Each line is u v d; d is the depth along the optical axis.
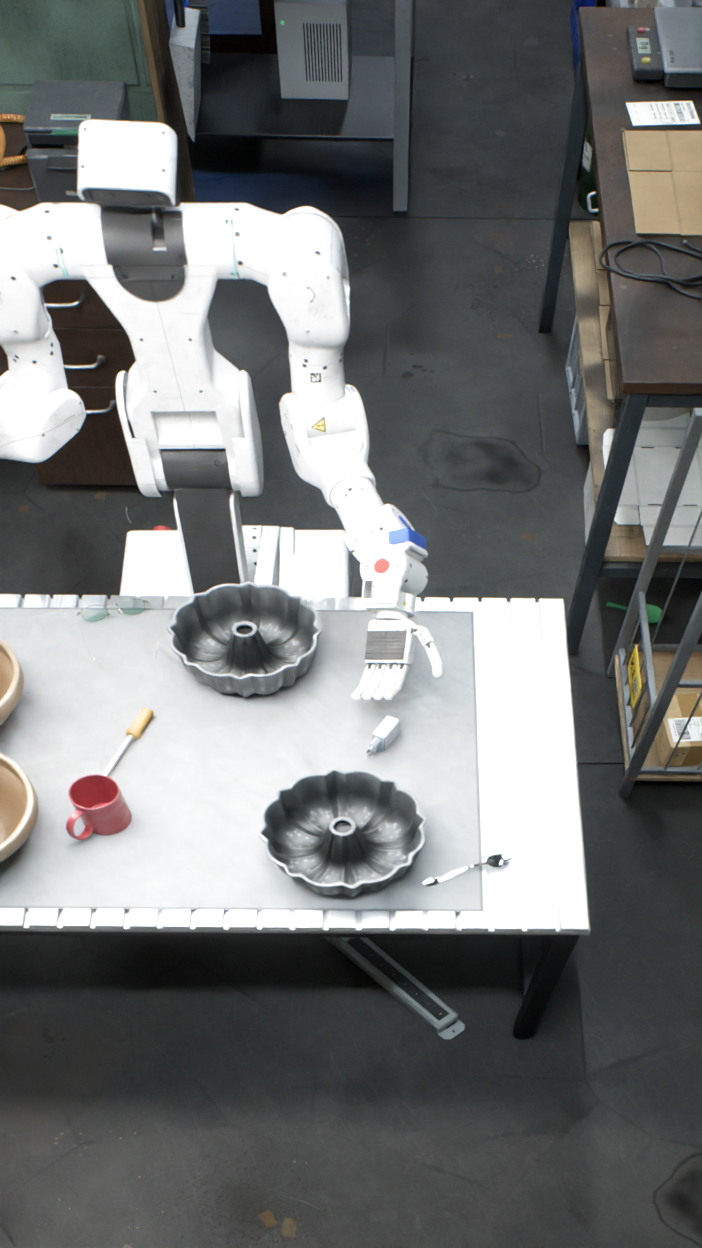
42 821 1.859
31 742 1.929
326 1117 2.358
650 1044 2.435
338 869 1.808
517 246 3.645
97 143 1.432
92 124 1.428
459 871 1.809
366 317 3.485
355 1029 2.445
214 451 1.963
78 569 3.021
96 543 3.063
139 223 1.534
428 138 3.904
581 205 3.731
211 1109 2.363
